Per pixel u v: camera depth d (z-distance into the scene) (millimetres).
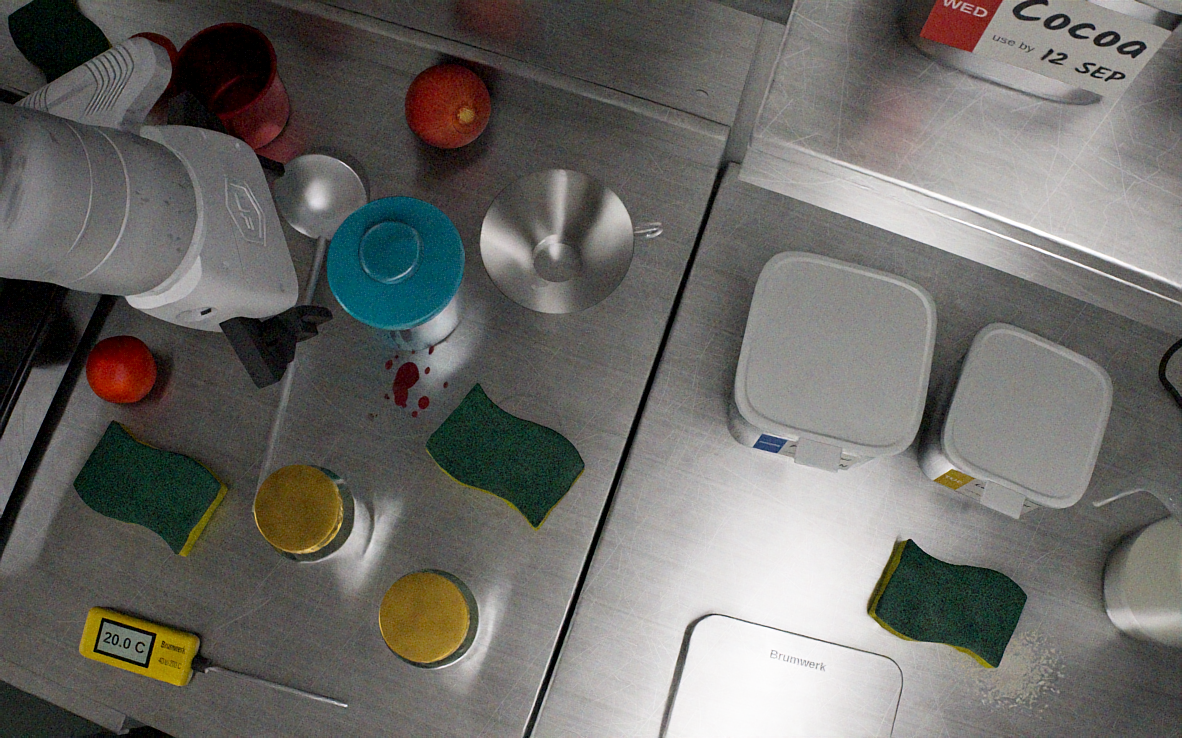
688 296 923
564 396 903
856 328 800
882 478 890
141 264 478
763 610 865
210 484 859
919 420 783
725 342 915
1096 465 893
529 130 957
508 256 889
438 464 866
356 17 915
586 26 820
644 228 874
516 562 873
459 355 911
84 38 948
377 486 886
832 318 801
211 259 524
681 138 915
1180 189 390
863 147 392
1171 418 903
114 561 869
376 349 911
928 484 889
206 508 856
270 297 573
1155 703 847
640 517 882
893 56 401
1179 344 847
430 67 906
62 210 412
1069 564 874
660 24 784
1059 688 851
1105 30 342
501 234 886
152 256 481
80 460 888
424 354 911
